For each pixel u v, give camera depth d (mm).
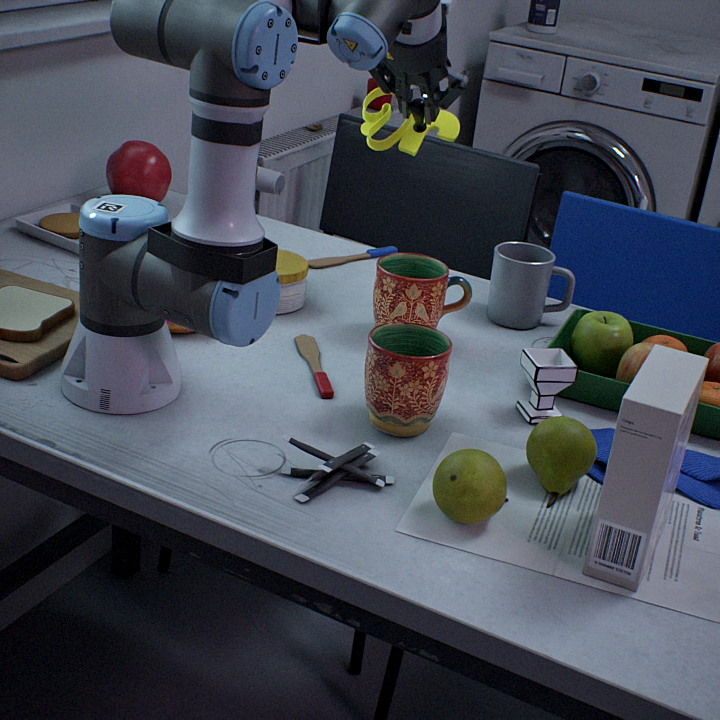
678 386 985
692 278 1802
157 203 1193
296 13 1214
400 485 1139
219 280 1086
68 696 1873
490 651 952
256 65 1010
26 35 1586
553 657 928
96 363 1193
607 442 1220
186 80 2029
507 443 1238
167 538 1147
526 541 1072
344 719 1892
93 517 2021
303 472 1131
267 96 1054
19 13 1686
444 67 1356
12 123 1682
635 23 3423
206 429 1198
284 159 2215
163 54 1059
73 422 1182
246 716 1874
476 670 1018
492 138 3107
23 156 1722
